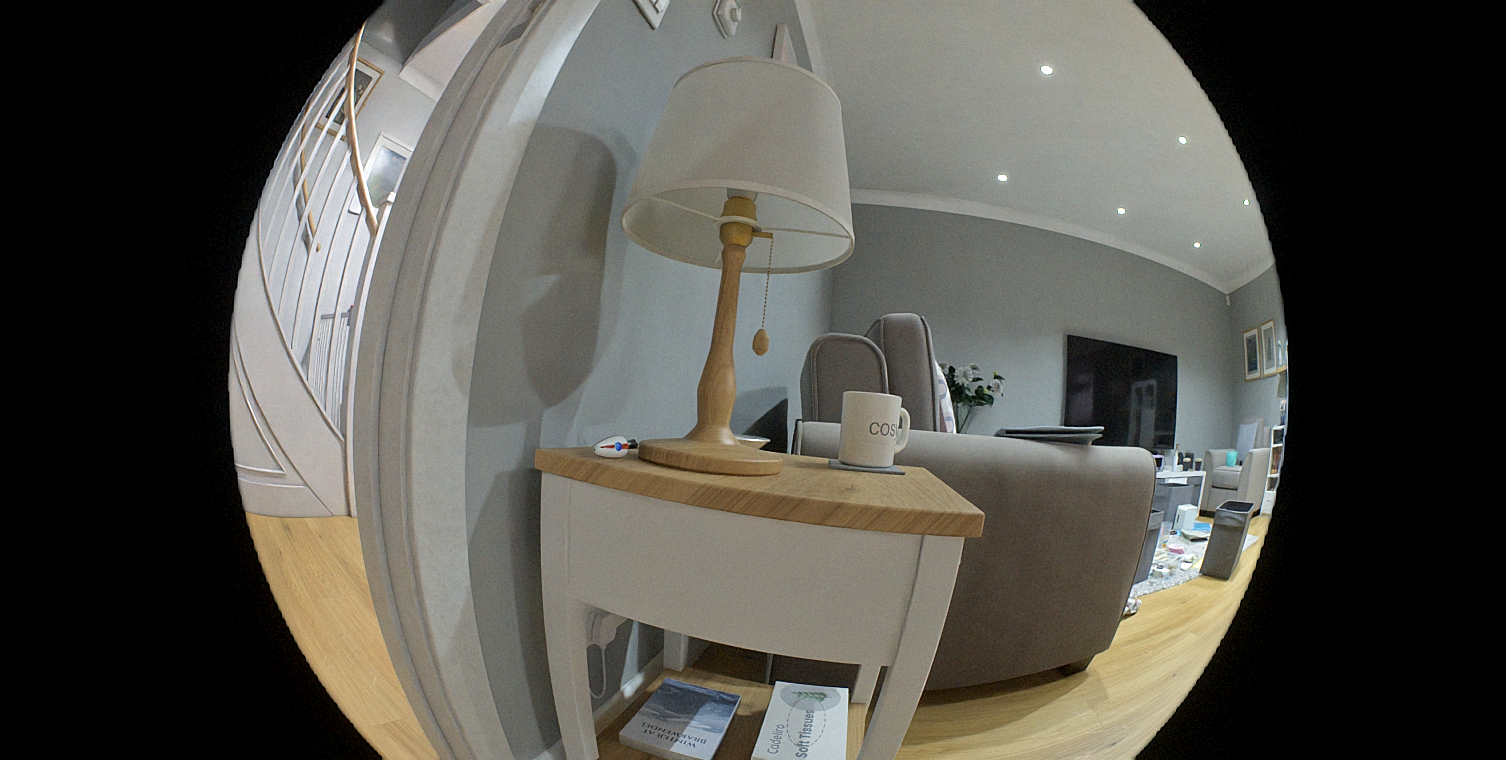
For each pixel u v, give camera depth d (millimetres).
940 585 320
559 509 398
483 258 327
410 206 280
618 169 543
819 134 421
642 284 658
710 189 616
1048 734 509
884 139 2633
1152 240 2613
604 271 554
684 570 372
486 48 292
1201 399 2546
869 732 326
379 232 1165
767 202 626
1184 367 2647
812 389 948
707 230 621
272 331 649
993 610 745
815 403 941
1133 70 993
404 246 285
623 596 382
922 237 3353
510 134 319
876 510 331
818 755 415
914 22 1482
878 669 635
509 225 372
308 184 1011
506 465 404
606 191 526
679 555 374
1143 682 498
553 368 475
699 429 476
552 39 320
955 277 3272
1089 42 1038
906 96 2119
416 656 259
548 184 415
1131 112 1351
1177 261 2665
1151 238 2591
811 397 958
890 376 1051
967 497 772
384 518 271
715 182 378
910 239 3373
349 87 627
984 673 735
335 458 1044
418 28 1274
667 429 796
